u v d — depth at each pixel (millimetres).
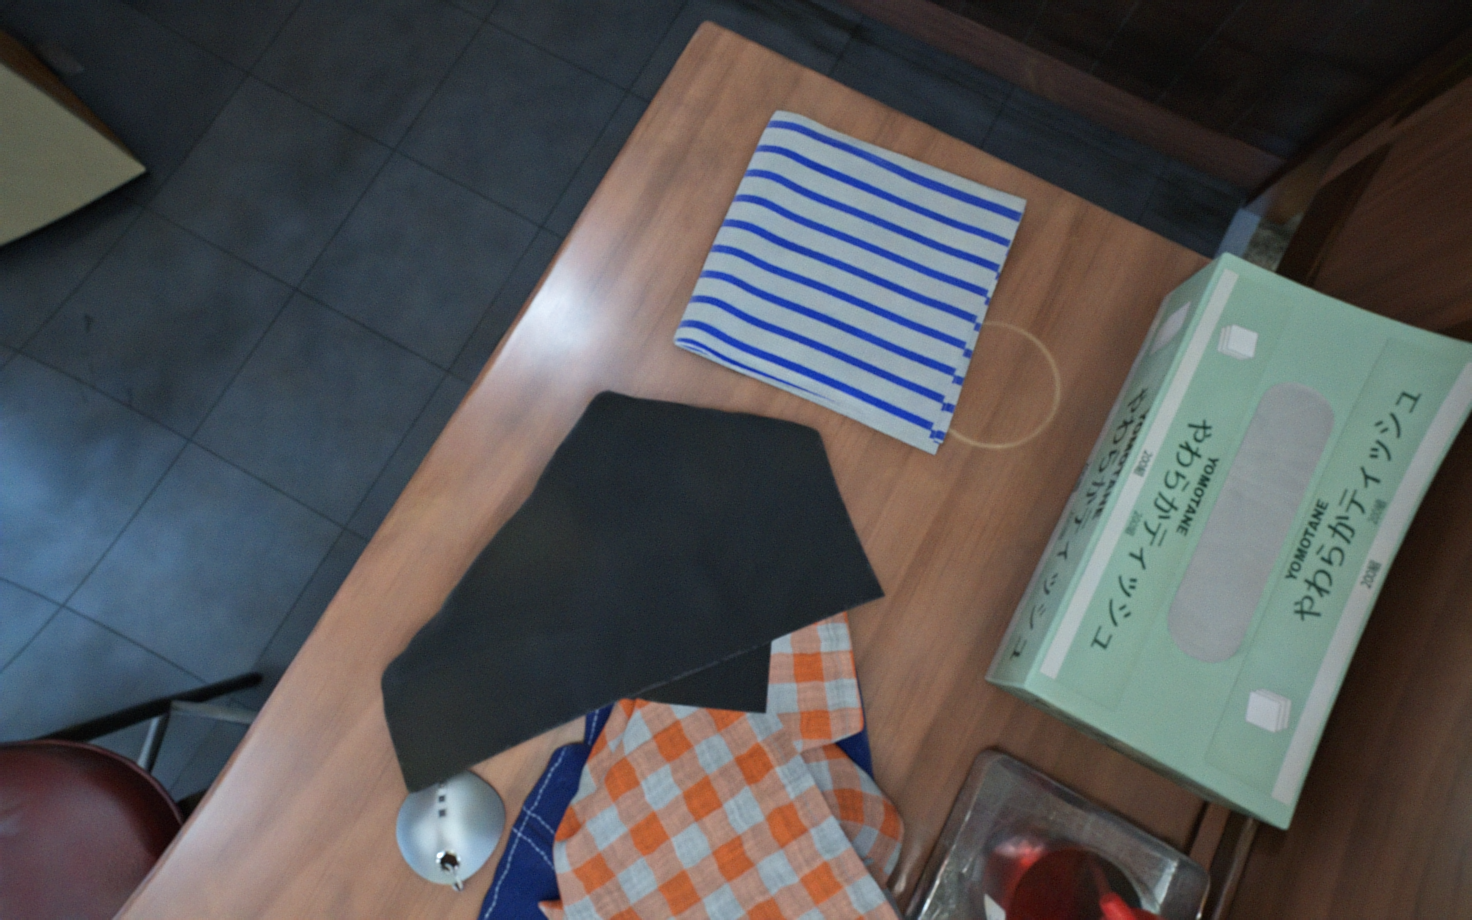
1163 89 1237
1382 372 349
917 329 400
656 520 368
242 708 1155
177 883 353
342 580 1191
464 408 396
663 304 407
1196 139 1283
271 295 1280
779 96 431
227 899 351
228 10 1379
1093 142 1343
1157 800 361
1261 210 1301
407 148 1333
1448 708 306
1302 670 324
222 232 1301
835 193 415
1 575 1191
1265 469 340
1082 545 340
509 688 367
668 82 433
